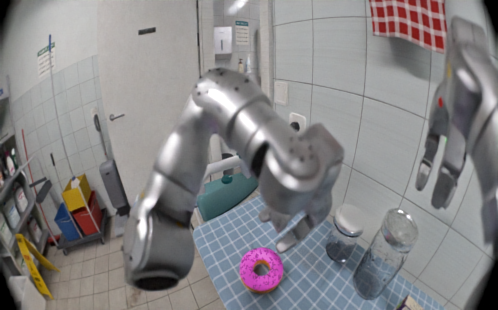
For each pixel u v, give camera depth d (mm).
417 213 278
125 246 131
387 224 211
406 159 307
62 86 889
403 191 321
